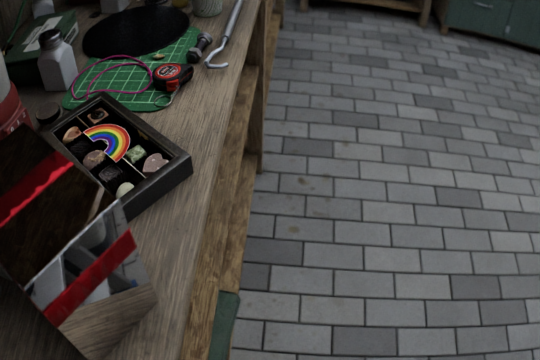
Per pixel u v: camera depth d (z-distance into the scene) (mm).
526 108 2061
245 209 1421
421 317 1295
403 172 1697
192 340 743
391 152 1766
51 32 548
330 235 1492
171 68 599
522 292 1348
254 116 1445
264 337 1246
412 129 1869
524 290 1353
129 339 368
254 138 1521
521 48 2537
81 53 676
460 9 2323
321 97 1980
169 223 455
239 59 659
